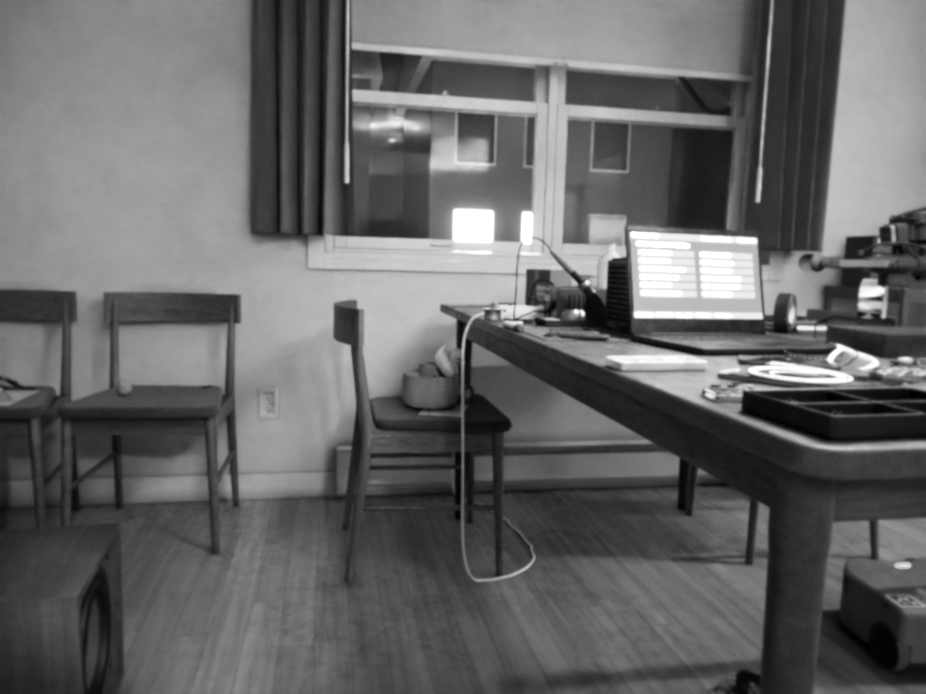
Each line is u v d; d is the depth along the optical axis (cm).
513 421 282.3
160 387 238.4
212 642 166.5
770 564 71.8
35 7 235.2
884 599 163.4
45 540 135.1
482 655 164.1
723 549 230.4
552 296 181.4
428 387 206.8
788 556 69.6
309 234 258.9
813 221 283.8
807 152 278.2
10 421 203.4
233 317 248.5
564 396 285.0
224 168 251.7
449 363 207.9
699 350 119.6
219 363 259.2
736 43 290.7
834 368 105.0
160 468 259.7
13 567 123.2
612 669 159.8
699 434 88.5
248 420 263.5
